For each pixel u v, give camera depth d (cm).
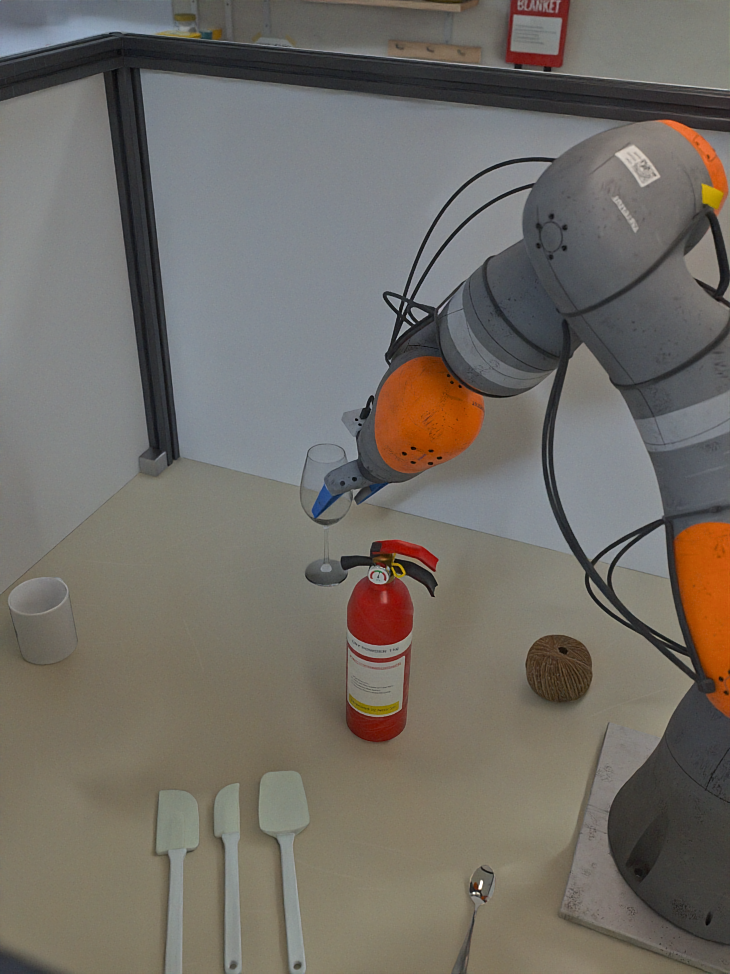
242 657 137.1
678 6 264.7
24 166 131.2
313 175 141.8
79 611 144.6
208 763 121.1
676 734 101.0
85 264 148.4
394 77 126.8
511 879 108.3
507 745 124.6
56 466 153.2
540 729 127.0
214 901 105.2
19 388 140.6
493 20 284.4
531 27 278.2
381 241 143.1
